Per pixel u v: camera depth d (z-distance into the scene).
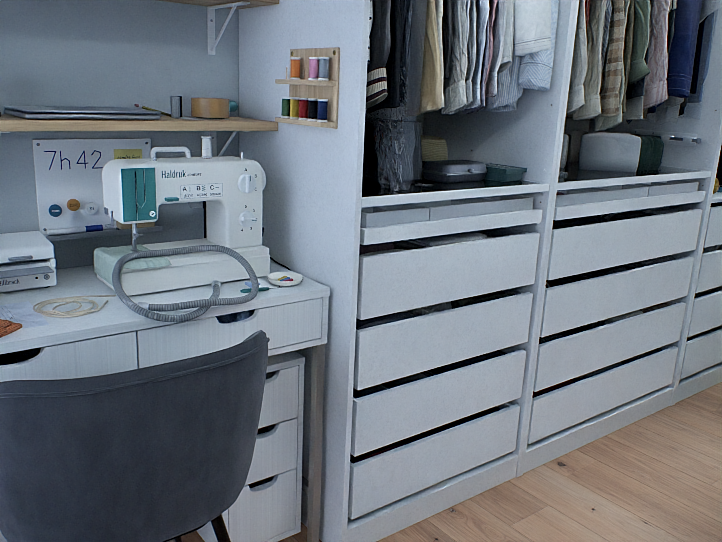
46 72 1.673
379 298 1.731
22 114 1.485
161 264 1.572
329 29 1.604
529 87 1.996
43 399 1.023
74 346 1.356
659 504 2.182
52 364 1.338
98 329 1.374
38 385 1.021
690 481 2.322
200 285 1.661
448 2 1.709
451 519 2.059
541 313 2.166
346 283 1.679
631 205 2.347
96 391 1.039
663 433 2.650
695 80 2.583
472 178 2.021
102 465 1.092
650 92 2.310
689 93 2.434
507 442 2.225
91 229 1.794
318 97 1.658
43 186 1.722
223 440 1.228
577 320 2.309
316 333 1.723
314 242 1.770
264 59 1.852
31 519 1.115
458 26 1.740
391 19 1.627
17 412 1.031
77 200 1.774
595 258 2.288
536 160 2.069
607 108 2.138
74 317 1.419
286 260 1.894
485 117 2.207
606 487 2.264
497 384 2.119
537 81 1.921
